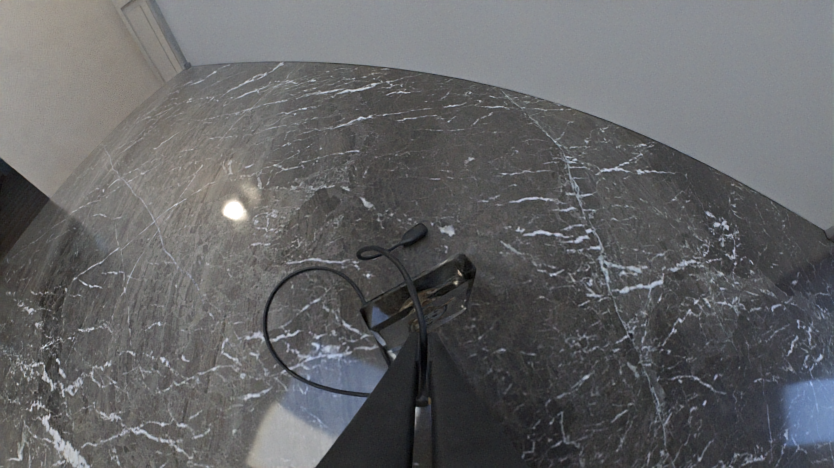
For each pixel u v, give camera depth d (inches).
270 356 8.96
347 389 8.29
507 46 13.92
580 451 6.49
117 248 12.38
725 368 6.66
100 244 12.77
